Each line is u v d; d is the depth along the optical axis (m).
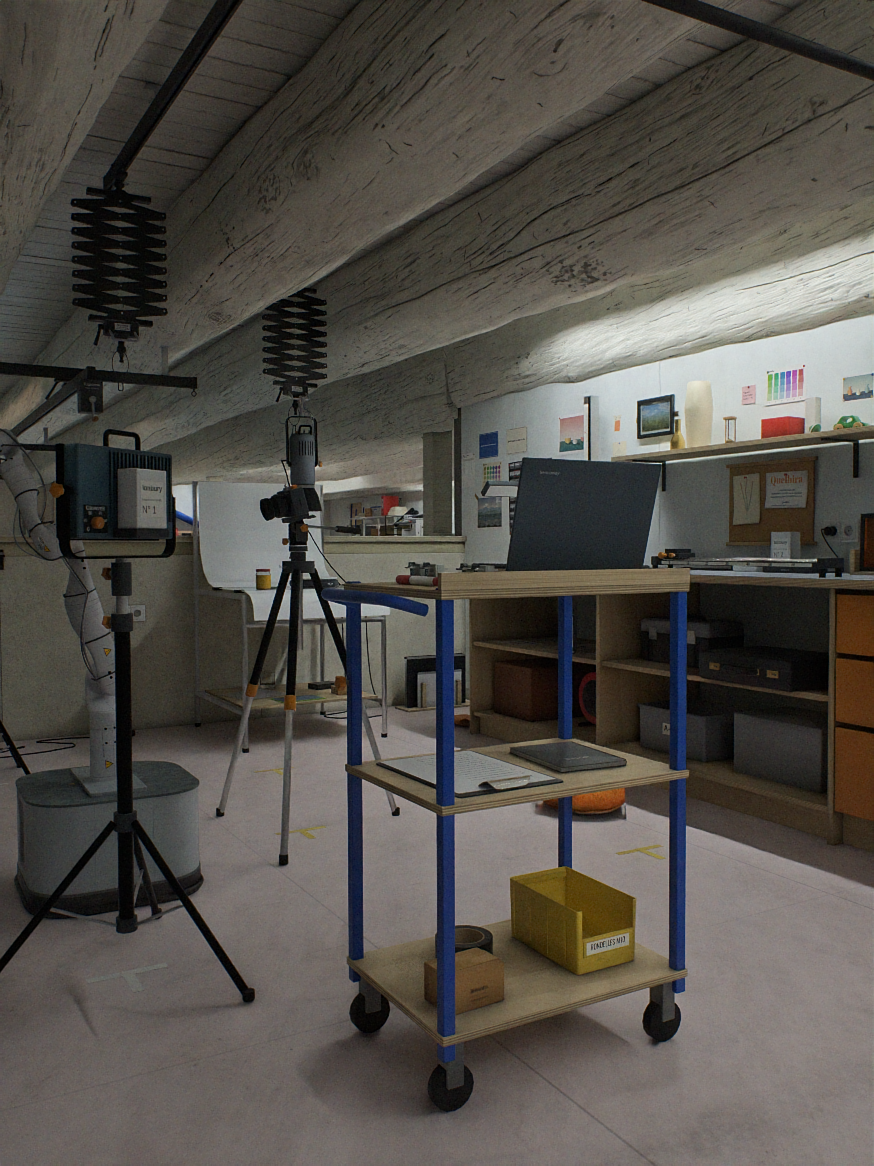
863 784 3.110
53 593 5.079
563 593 1.769
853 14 2.537
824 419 3.914
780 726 3.552
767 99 2.778
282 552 5.572
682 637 1.916
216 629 5.504
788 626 4.088
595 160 3.410
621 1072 1.838
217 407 7.448
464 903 2.710
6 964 2.121
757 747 3.646
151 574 5.320
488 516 6.040
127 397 9.847
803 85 2.673
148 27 2.076
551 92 2.190
